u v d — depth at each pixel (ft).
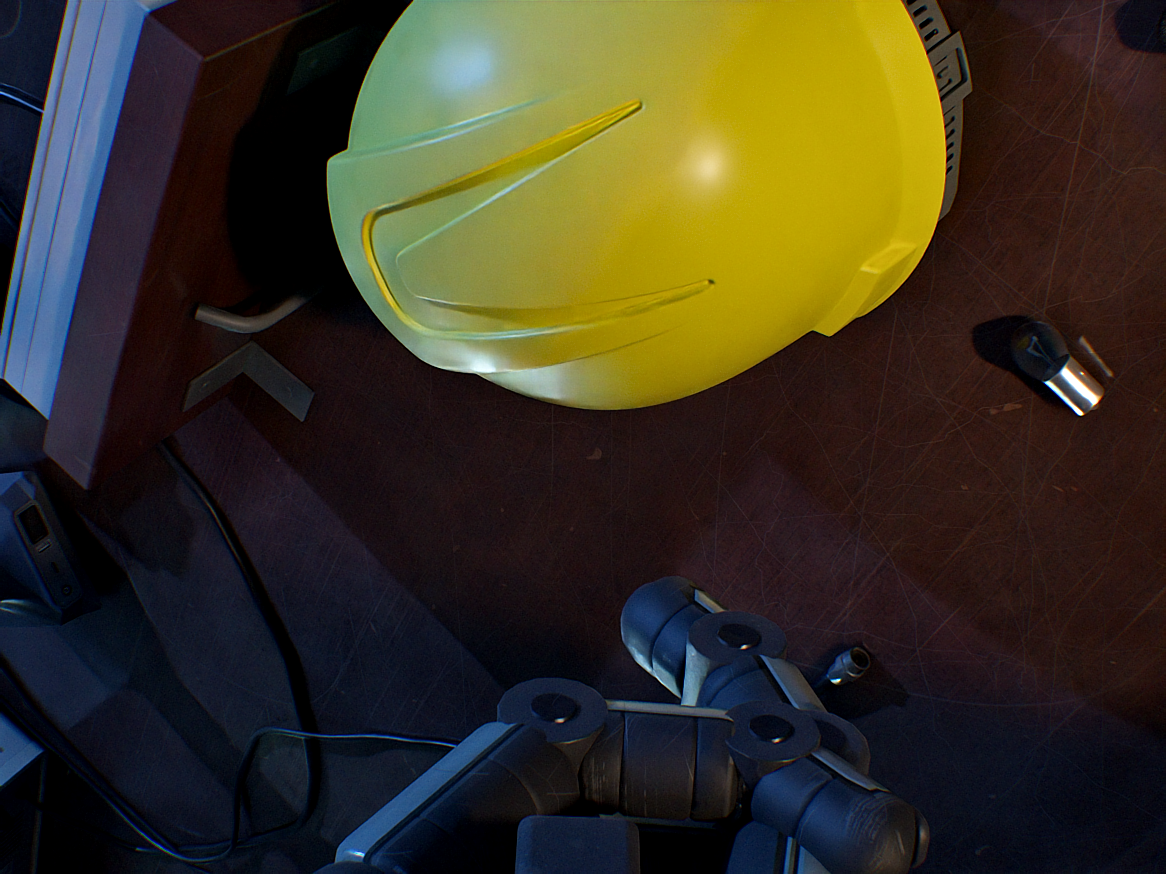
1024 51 1.949
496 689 3.084
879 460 2.363
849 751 0.835
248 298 2.828
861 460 2.380
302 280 2.806
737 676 0.906
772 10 1.776
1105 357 2.088
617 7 1.748
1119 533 2.201
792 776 0.773
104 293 2.480
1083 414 2.091
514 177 1.769
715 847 0.827
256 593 3.331
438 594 3.039
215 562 3.385
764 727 0.801
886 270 1.962
